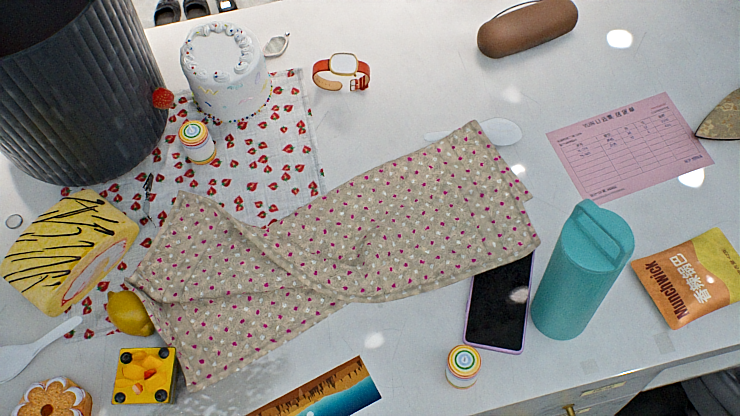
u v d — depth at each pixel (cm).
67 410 90.3
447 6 120.5
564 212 103.5
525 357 94.6
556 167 106.7
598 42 116.3
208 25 107.7
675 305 95.4
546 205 104.0
